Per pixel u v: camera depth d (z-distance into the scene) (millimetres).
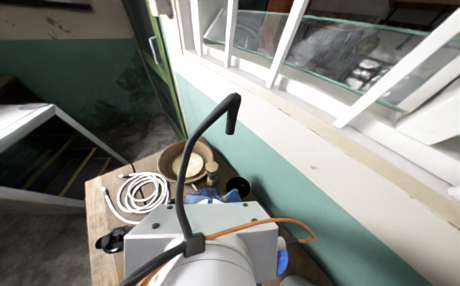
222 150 495
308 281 255
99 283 237
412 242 122
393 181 119
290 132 199
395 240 136
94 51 938
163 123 1693
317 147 172
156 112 1751
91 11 783
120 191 375
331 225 214
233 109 51
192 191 416
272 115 213
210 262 53
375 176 127
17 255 651
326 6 1303
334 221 204
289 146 215
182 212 68
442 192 96
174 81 601
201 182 443
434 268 114
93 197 354
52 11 690
